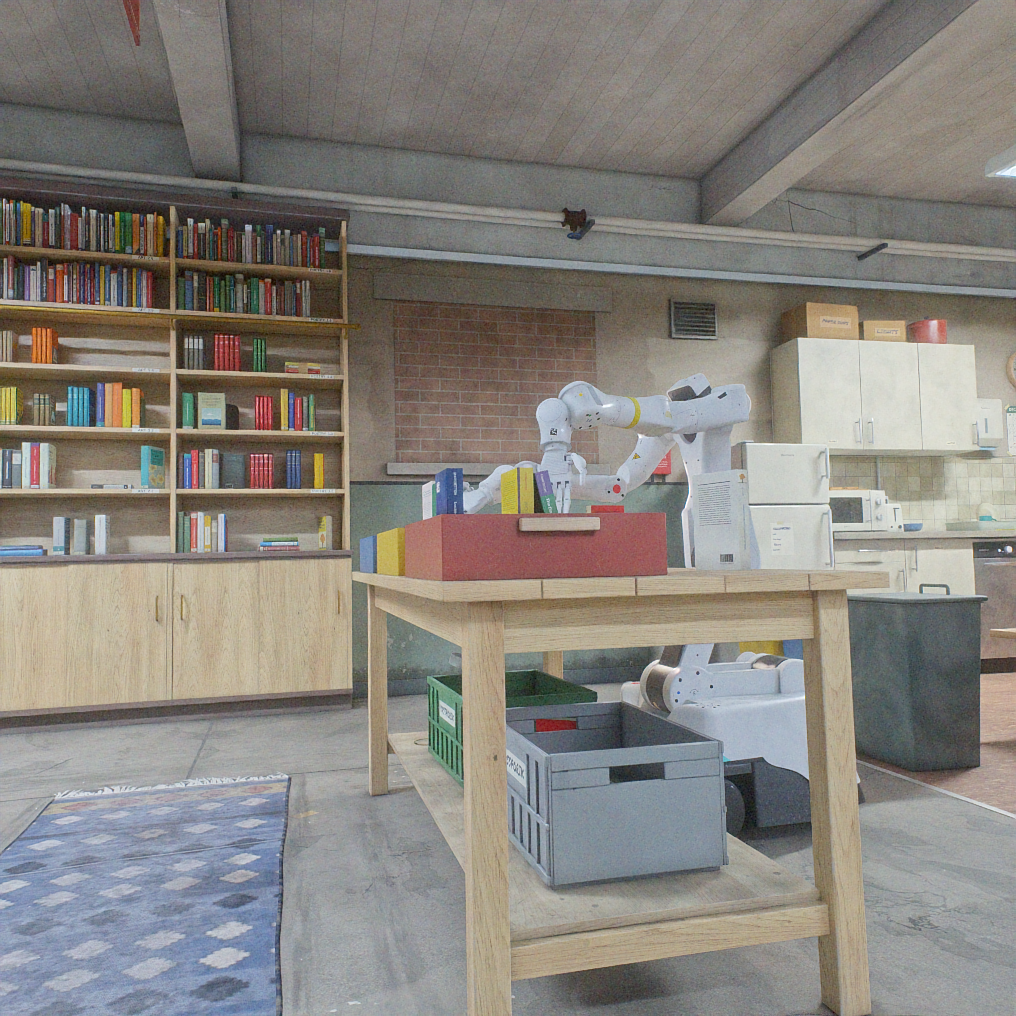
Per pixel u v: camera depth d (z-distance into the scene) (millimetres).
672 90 4663
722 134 5160
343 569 4592
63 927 1915
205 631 4403
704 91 4683
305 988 1614
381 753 2911
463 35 4140
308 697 4541
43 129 4738
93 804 2882
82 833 2576
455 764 2258
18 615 4192
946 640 3128
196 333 4856
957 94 4807
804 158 4806
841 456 5897
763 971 1643
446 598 1298
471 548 1395
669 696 2453
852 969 1487
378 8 3932
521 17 4014
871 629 3255
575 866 1538
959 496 6122
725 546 1822
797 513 5072
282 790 2984
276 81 4503
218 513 4820
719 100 4778
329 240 5085
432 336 5214
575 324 5461
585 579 1360
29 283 4416
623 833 1565
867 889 2030
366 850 2357
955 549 5395
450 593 1300
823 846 1516
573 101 4747
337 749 3622
